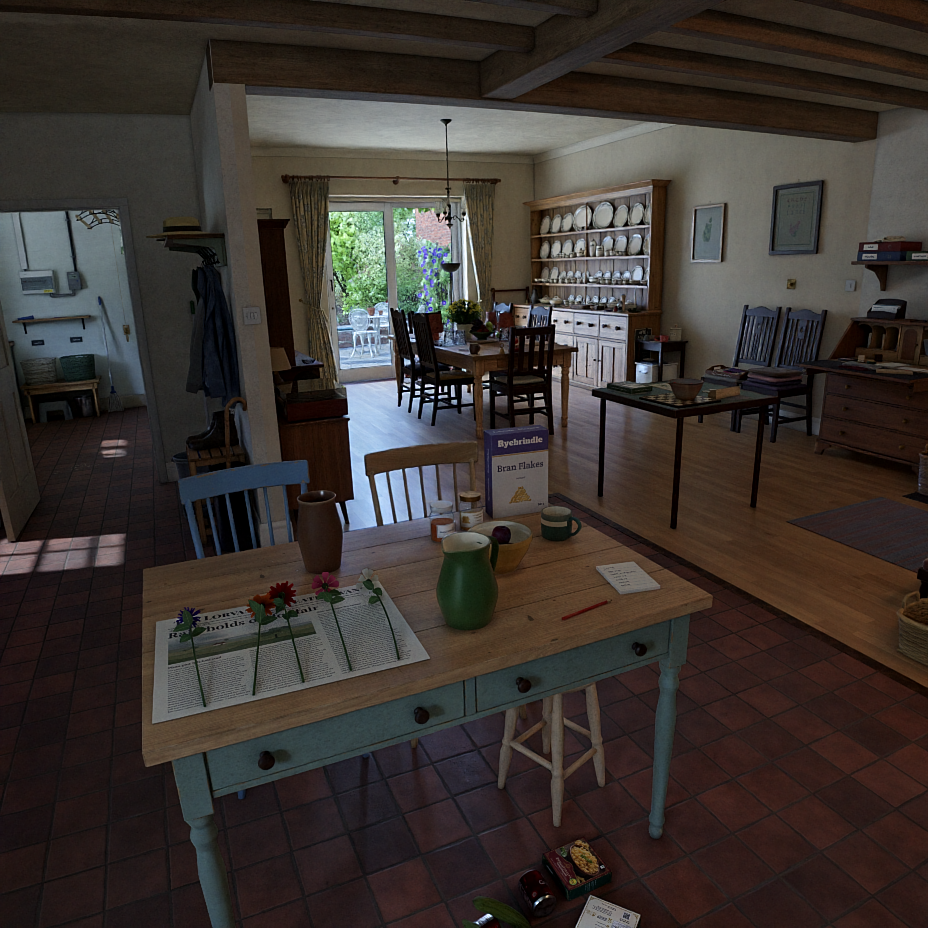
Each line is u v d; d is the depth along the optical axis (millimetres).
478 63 3661
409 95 3573
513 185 9501
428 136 7771
